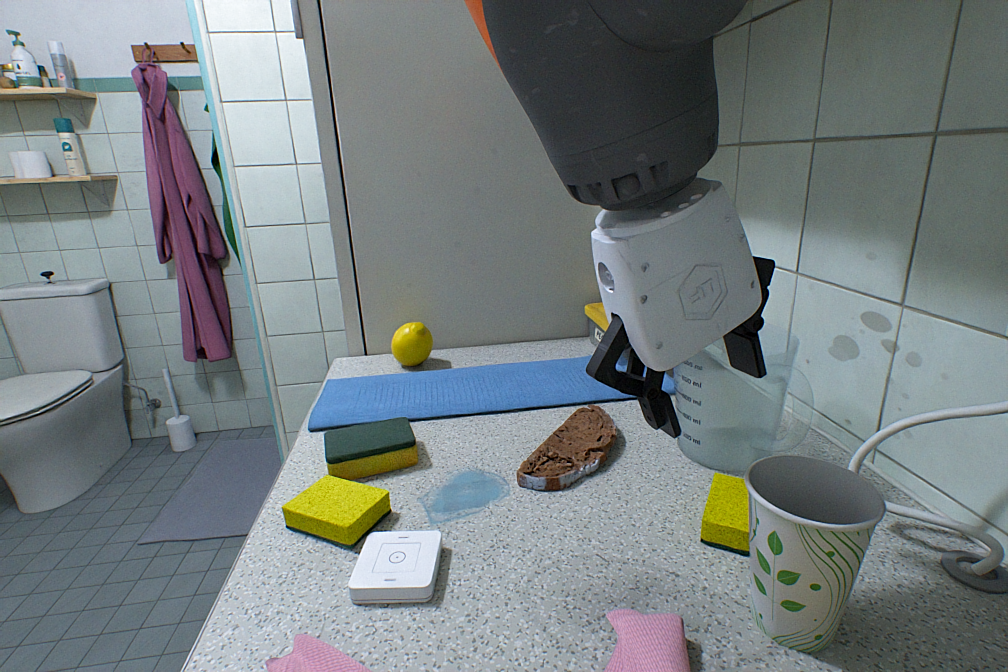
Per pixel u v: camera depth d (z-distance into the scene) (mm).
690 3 221
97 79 2105
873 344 539
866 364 550
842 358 582
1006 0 390
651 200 313
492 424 674
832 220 580
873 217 525
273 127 1348
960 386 450
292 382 1554
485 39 293
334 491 508
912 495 500
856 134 538
